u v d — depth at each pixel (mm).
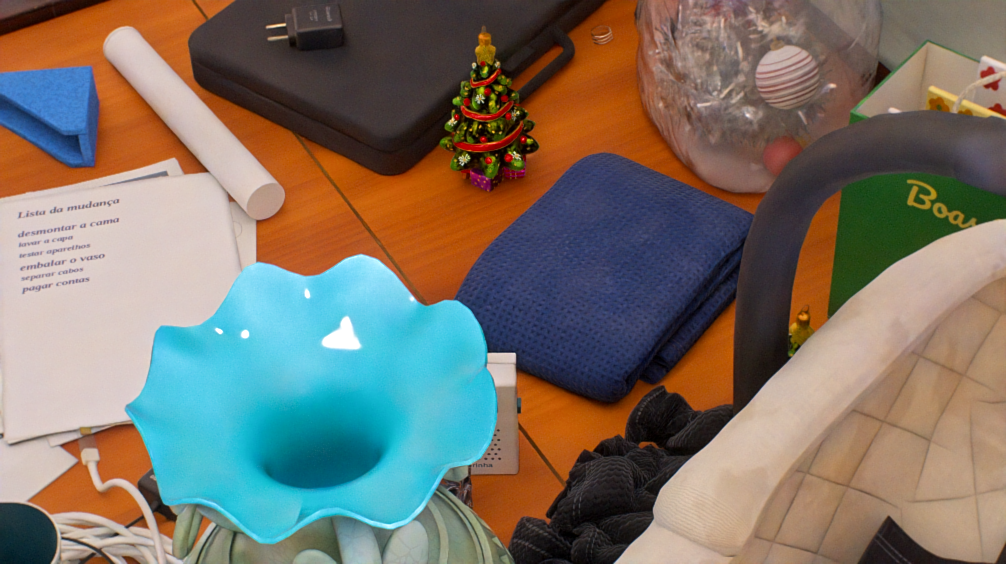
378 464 1154
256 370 1200
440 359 1189
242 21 1980
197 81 1986
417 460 1138
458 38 1950
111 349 1726
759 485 1266
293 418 1212
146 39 2050
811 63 1777
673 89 1876
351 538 1125
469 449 1138
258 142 1929
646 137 1918
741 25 1913
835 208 1839
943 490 1402
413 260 1806
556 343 1669
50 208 1858
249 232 1832
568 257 1723
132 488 1552
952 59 1637
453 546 1263
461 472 1274
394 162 1874
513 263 1719
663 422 1598
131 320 1751
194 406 1172
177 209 1853
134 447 1656
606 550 1503
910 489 1401
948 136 1107
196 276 1789
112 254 1811
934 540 1395
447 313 1193
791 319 1739
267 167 1903
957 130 1107
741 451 1270
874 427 1365
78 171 1906
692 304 1703
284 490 1134
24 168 1912
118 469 1640
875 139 1144
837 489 1368
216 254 1809
